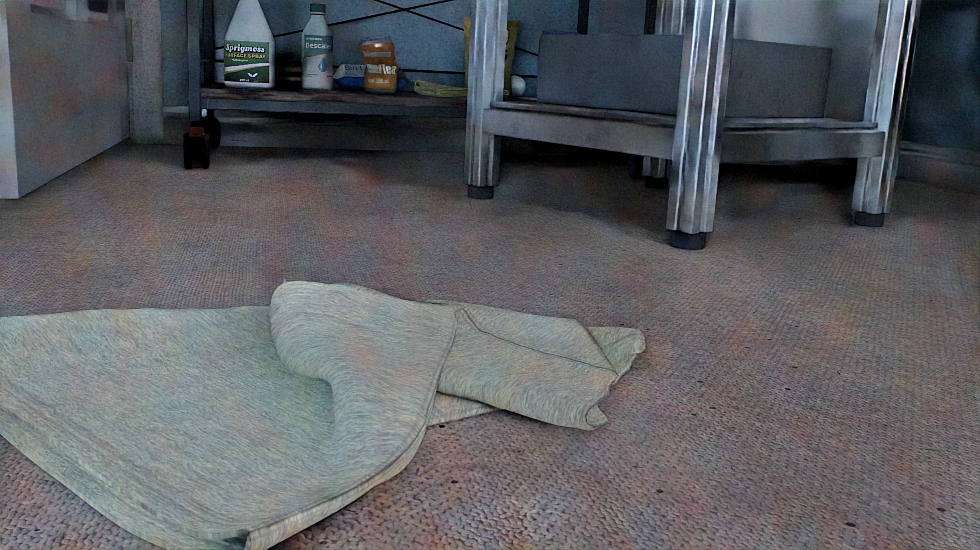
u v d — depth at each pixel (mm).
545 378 539
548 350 599
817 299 841
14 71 1073
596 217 1258
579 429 506
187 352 576
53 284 758
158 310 617
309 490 401
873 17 1735
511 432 497
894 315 796
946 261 1062
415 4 2037
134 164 1589
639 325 723
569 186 1587
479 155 1353
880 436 517
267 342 600
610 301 795
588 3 2074
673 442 494
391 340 548
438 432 492
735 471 461
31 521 378
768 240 1144
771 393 580
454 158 1974
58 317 588
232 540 367
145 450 440
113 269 820
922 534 406
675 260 988
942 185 1886
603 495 428
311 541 374
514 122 1282
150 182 1379
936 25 1919
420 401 455
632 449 482
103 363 557
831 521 413
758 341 695
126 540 367
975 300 870
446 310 610
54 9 1324
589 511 411
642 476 450
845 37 1731
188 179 1433
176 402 502
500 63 1340
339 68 1864
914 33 1246
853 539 398
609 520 404
